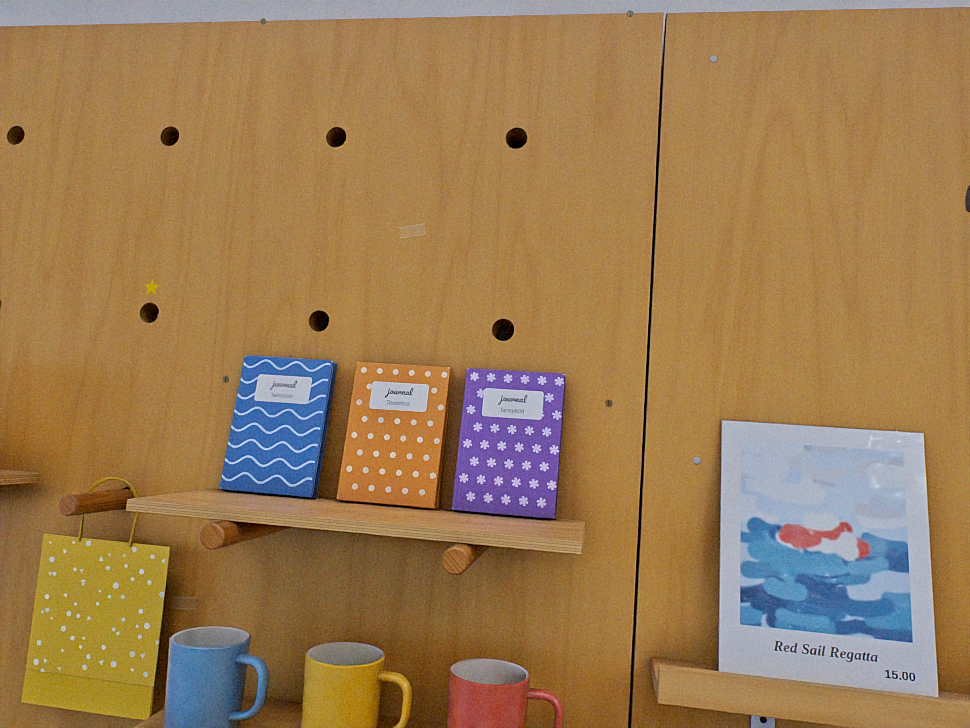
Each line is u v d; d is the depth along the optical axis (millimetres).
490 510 798
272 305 910
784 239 824
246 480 846
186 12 1038
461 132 896
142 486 911
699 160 848
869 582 747
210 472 900
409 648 840
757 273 824
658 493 816
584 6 948
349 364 887
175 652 732
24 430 945
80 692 858
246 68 951
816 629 742
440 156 897
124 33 985
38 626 877
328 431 882
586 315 849
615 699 800
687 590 800
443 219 888
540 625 820
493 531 670
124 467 918
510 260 870
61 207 971
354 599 856
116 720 884
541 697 700
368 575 856
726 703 693
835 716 677
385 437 838
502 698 680
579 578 819
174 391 918
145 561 865
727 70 854
